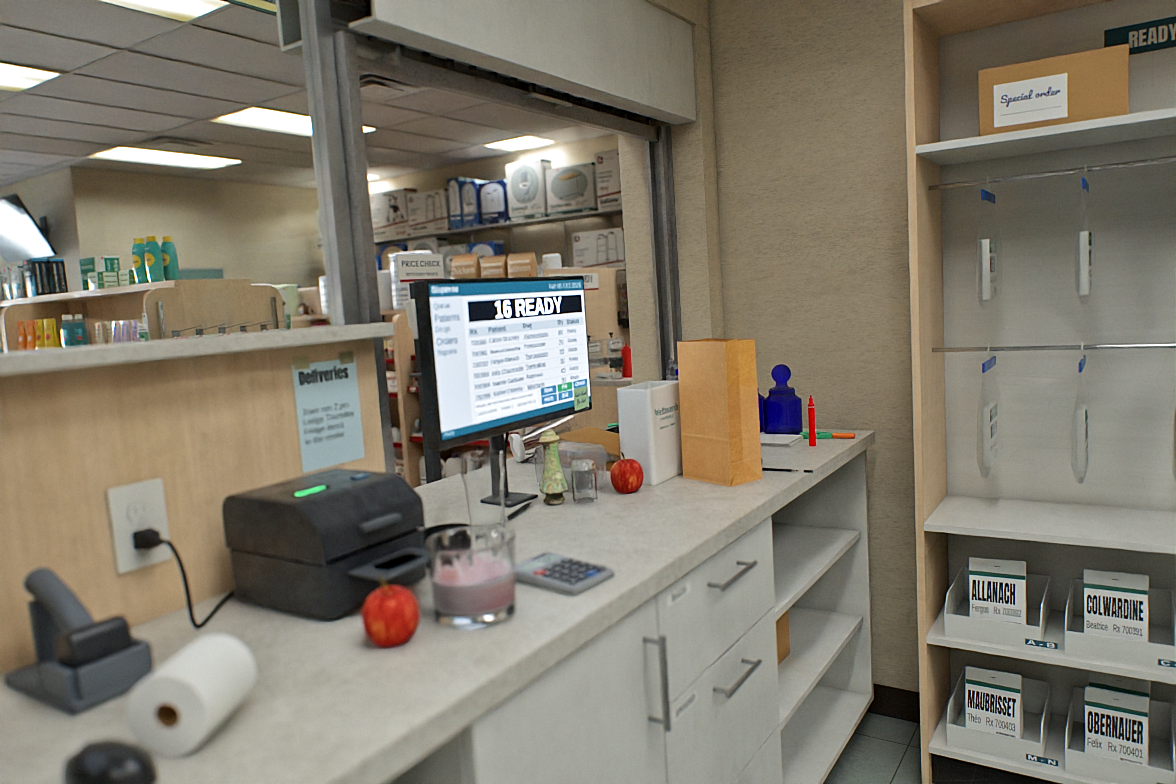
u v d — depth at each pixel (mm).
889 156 2356
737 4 2540
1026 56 2131
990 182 2062
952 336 2313
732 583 1465
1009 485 2282
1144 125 1819
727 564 1537
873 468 2493
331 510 1191
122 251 7997
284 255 9517
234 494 1256
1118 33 2020
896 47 2310
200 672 850
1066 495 2209
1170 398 2056
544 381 1823
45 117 5845
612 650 1199
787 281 2565
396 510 1263
